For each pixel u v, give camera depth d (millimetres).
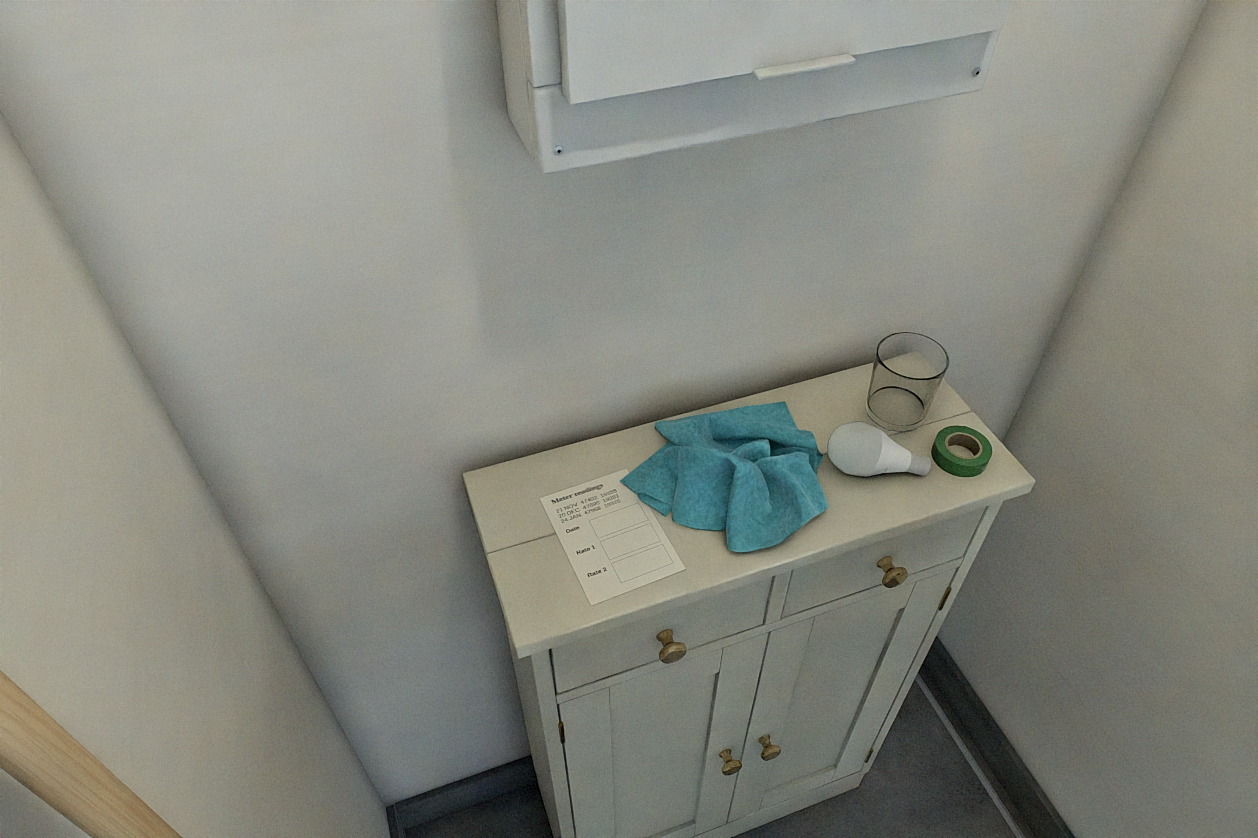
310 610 1080
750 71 635
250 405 835
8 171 578
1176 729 1199
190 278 725
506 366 914
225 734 723
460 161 737
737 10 599
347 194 722
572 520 930
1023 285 1130
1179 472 1086
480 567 1141
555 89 615
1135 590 1206
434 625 1196
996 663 1572
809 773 1492
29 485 487
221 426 840
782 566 898
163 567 678
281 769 875
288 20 617
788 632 1051
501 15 647
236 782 718
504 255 818
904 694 1353
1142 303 1075
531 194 783
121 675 544
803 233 931
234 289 745
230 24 606
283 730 927
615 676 971
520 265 832
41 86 592
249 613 915
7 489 460
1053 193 1027
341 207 728
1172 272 1023
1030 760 1548
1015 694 1541
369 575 1073
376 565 1064
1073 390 1222
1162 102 980
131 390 716
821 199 907
